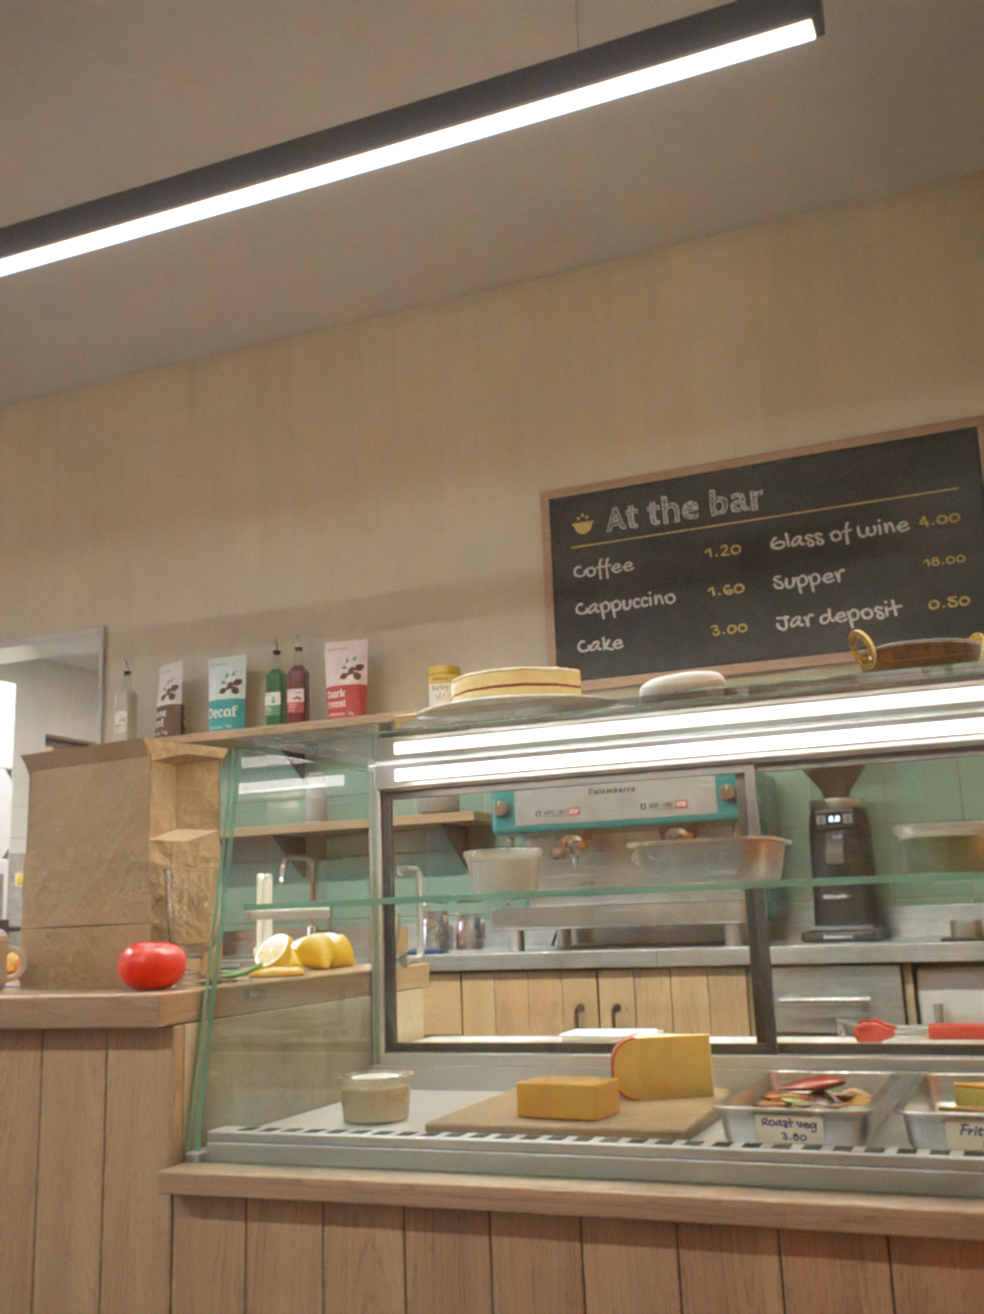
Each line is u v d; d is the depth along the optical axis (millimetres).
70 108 3273
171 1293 1453
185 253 3986
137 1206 1486
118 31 3002
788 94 3324
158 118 3324
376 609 4247
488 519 4140
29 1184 1550
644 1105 1545
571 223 3895
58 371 4788
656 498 3899
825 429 3752
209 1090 1556
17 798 8140
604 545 3939
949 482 3564
